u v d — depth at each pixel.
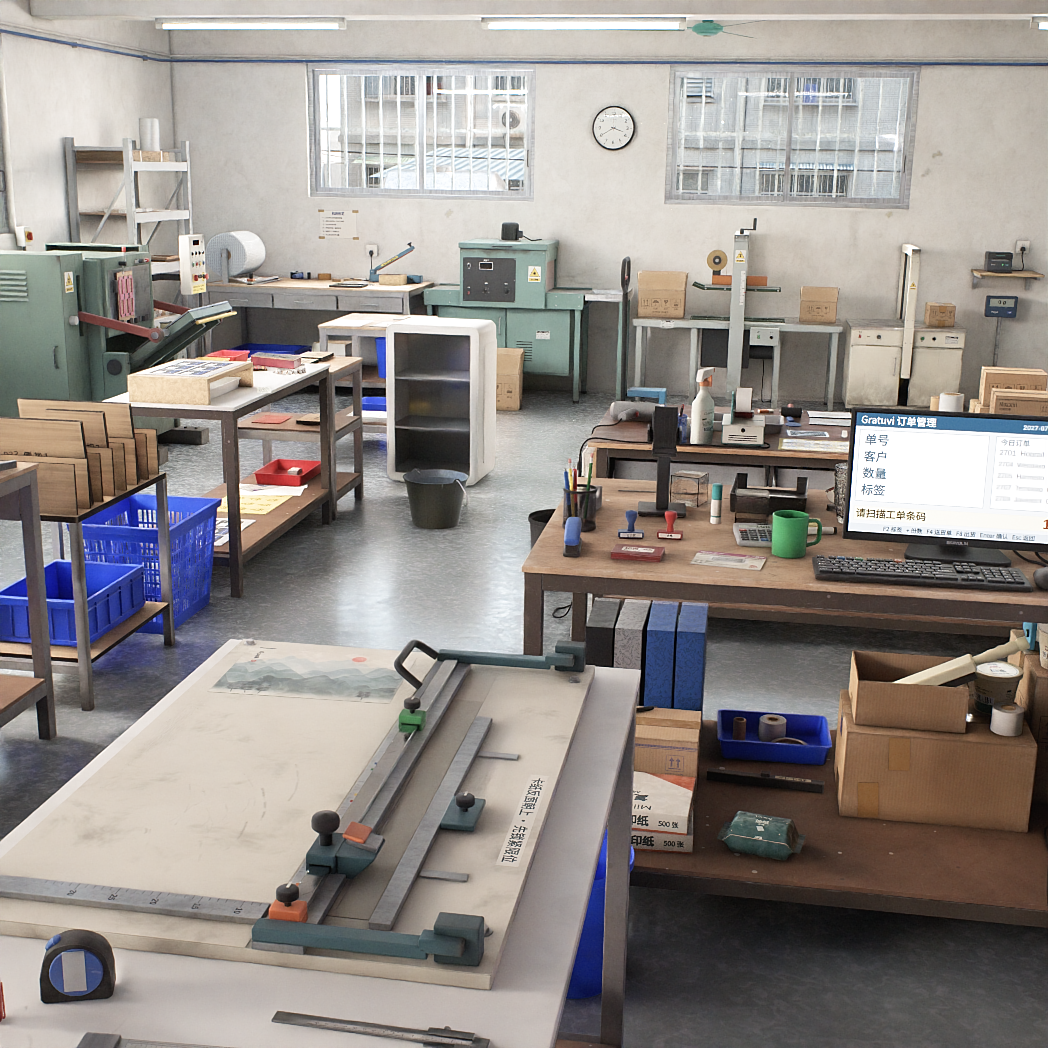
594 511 3.228
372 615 5.322
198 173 10.865
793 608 4.975
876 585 2.838
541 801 1.822
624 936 2.451
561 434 9.009
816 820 3.305
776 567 2.955
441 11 8.189
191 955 1.486
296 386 6.042
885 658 3.474
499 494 7.327
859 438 3.042
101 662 4.776
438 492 6.520
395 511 6.930
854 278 10.218
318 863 1.604
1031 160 9.809
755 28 9.901
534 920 1.571
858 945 3.102
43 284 7.455
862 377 9.748
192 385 5.325
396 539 6.410
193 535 5.164
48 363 7.566
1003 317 9.988
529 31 10.170
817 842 3.197
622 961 2.464
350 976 1.457
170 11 8.462
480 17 8.289
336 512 6.750
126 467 4.603
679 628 3.567
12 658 4.376
